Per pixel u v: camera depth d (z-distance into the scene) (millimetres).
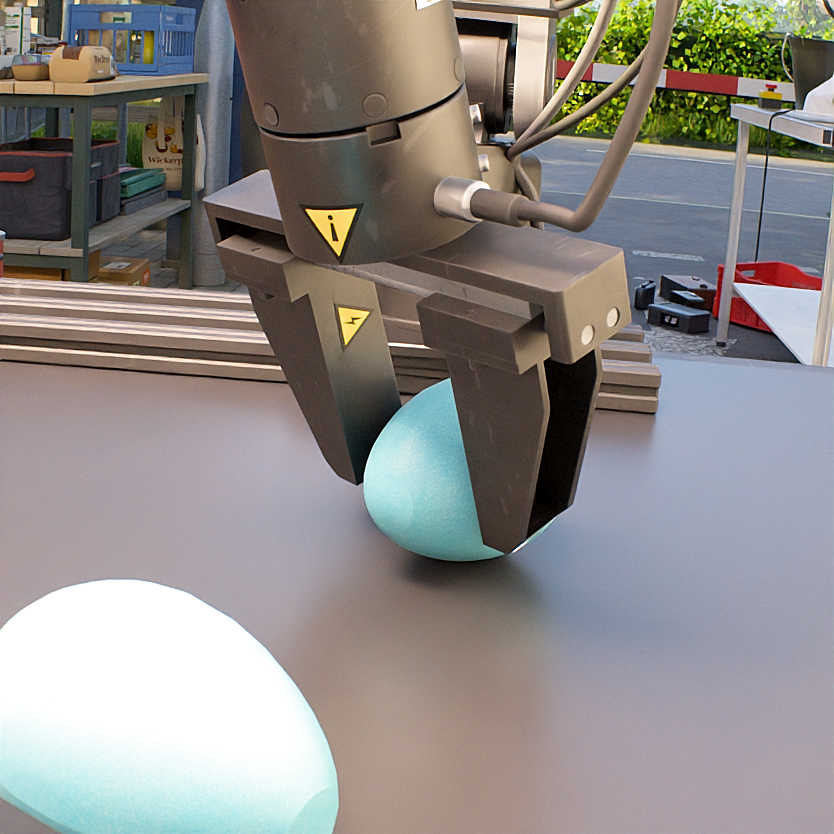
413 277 346
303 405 424
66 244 3559
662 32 283
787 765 302
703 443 560
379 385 418
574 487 377
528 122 594
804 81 3756
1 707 223
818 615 389
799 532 460
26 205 3569
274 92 320
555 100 568
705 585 408
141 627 227
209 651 228
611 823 276
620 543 440
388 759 298
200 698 219
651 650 361
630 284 5551
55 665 222
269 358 611
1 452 490
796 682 345
